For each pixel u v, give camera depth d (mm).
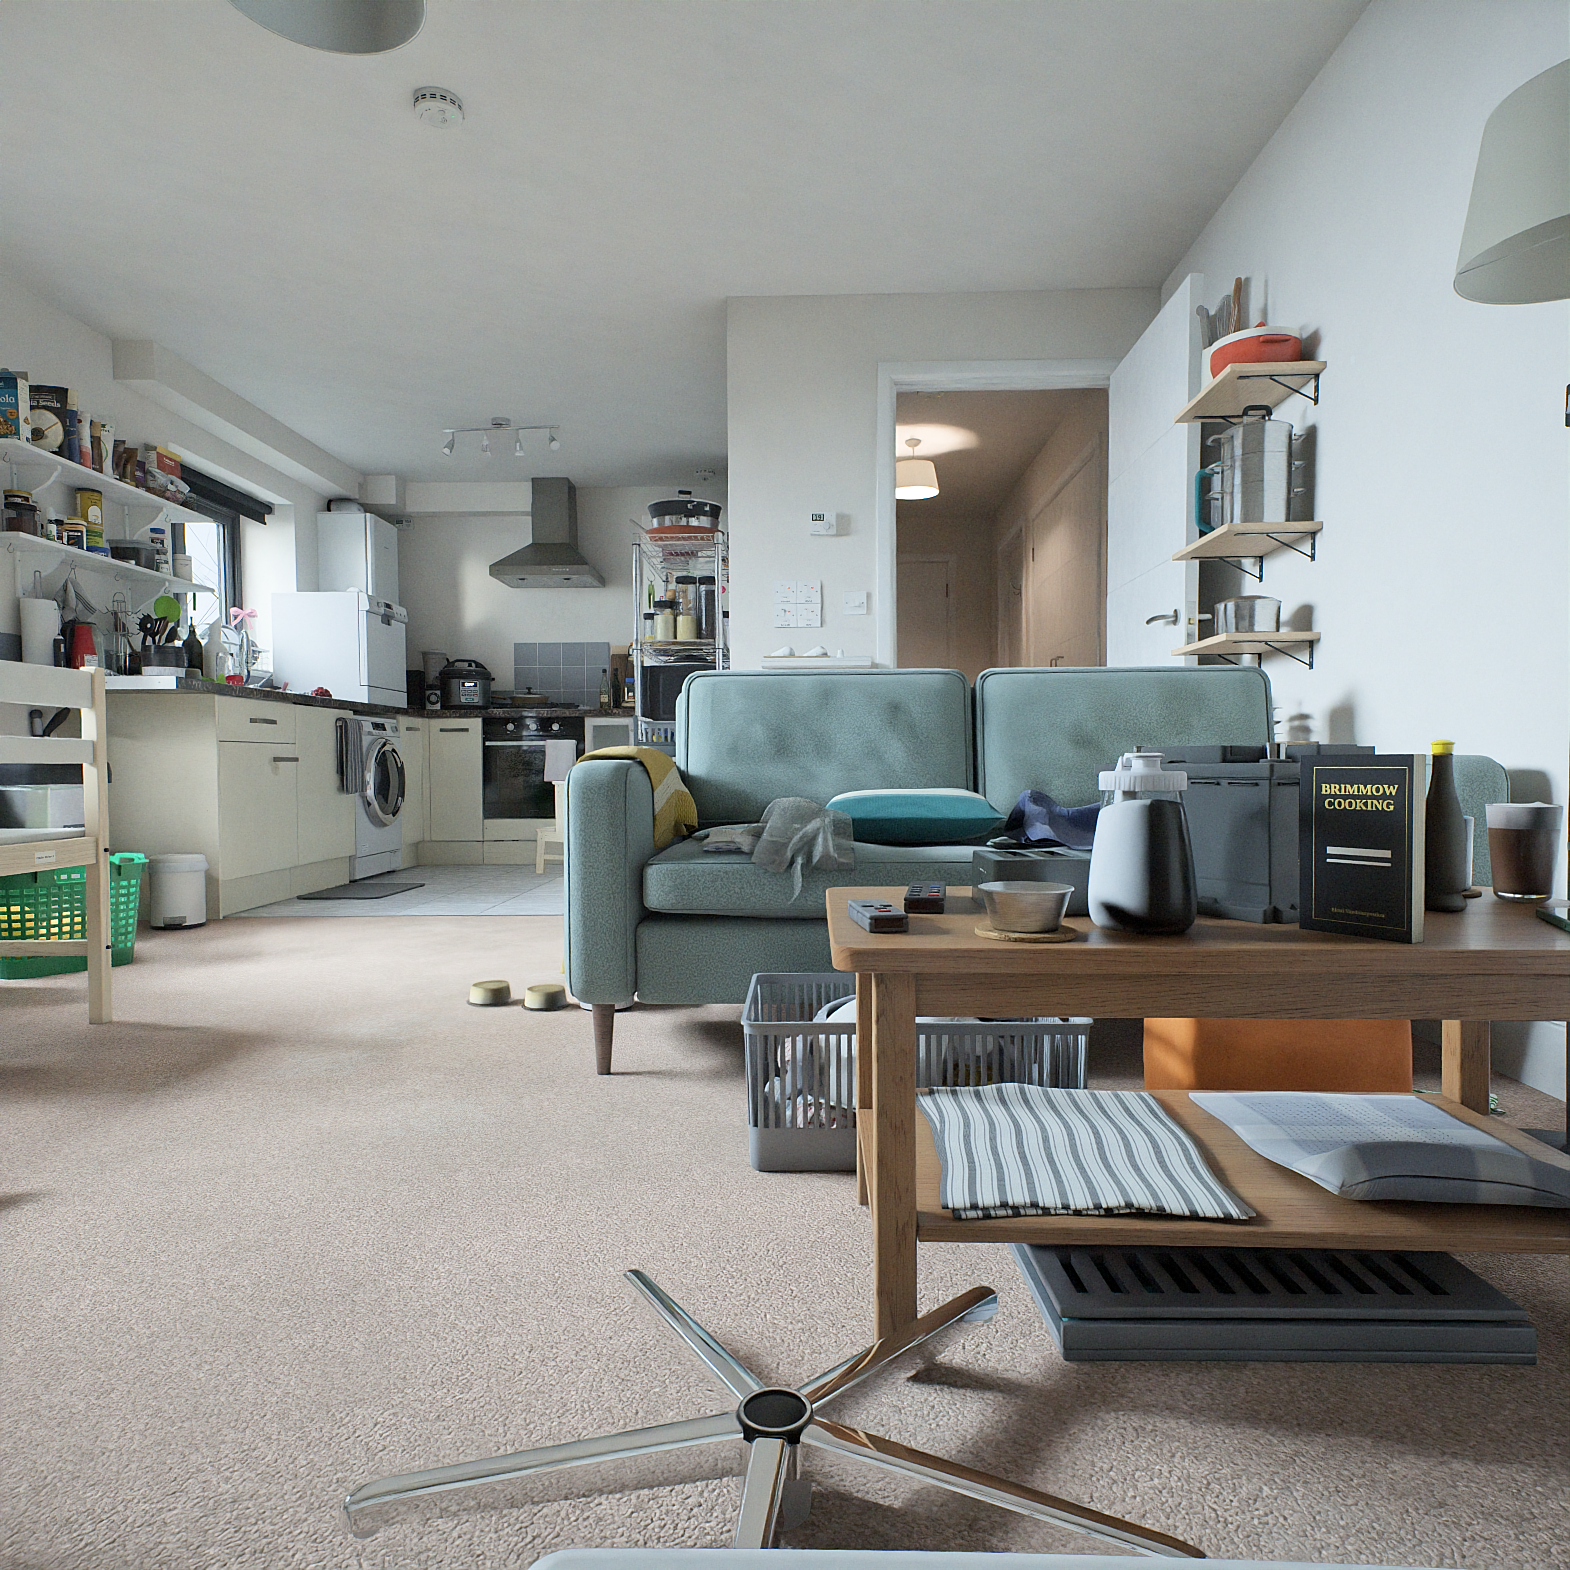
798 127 3028
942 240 3675
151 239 3688
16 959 3202
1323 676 2779
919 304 4077
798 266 3853
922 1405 1006
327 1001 2726
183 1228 1409
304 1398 1031
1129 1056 2171
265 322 4349
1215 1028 1638
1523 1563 825
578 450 6074
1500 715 2083
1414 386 2377
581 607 6899
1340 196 2714
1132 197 3421
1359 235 2619
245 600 6101
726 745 2580
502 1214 1432
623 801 1983
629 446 5999
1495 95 2125
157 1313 1195
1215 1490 896
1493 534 2106
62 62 2793
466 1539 844
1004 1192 1107
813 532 4080
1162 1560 109
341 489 6308
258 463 5701
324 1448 957
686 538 4187
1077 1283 1188
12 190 3401
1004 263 3847
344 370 4862
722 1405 921
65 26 2661
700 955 1998
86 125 3055
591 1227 1389
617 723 6317
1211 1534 846
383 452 6120
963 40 2683
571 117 2982
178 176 3299
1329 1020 1646
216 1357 1105
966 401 5291
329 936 3755
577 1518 864
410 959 3297
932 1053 1590
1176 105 2958
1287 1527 855
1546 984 1035
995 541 7623
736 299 4091
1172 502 3362
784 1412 895
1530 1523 867
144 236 3669
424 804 6357
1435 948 999
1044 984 1045
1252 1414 997
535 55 2731
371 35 2049
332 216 3518
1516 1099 1911
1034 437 5888
